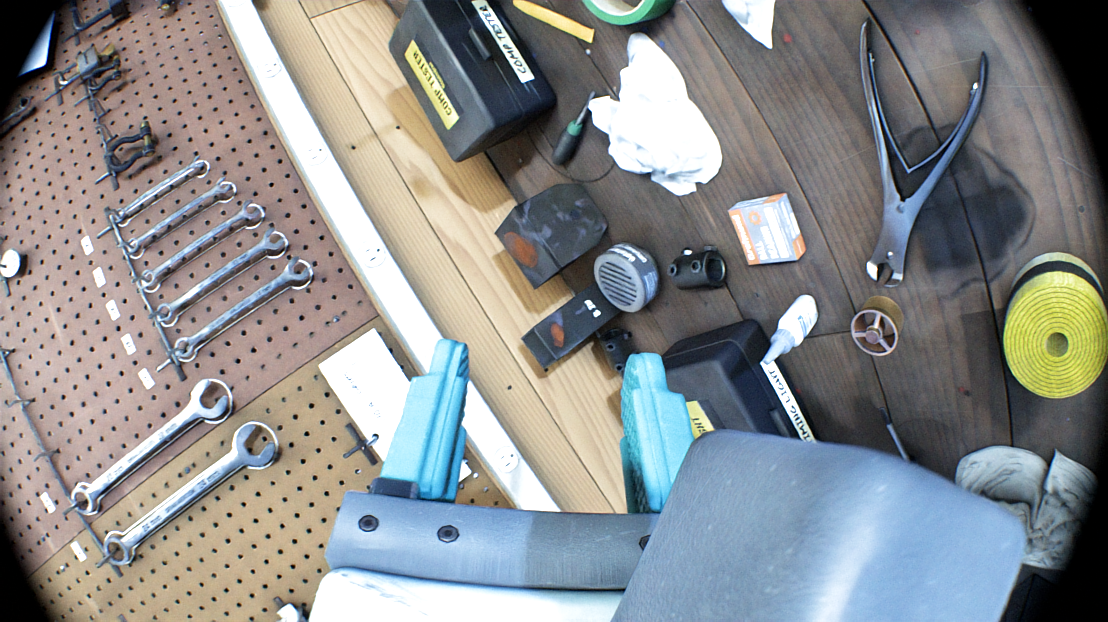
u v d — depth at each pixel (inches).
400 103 27.48
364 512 4.10
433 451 5.34
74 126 17.90
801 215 16.54
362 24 26.82
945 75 9.67
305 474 22.79
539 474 28.55
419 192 27.45
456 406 6.03
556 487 28.91
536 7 19.72
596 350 31.29
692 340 23.81
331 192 24.10
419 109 27.98
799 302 17.74
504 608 3.44
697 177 19.09
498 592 3.59
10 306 15.53
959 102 9.76
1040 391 9.66
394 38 22.41
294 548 21.86
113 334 18.85
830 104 13.29
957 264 12.31
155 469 19.10
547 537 4.08
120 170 18.69
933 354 14.55
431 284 27.16
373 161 26.41
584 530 4.17
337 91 25.79
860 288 16.01
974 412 13.83
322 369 23.34
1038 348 9.35
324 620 3.13
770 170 16.54
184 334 20.79
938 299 13.51
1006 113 8.66
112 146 18.39
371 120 26.58
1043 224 9.11
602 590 3.76
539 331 25.16
